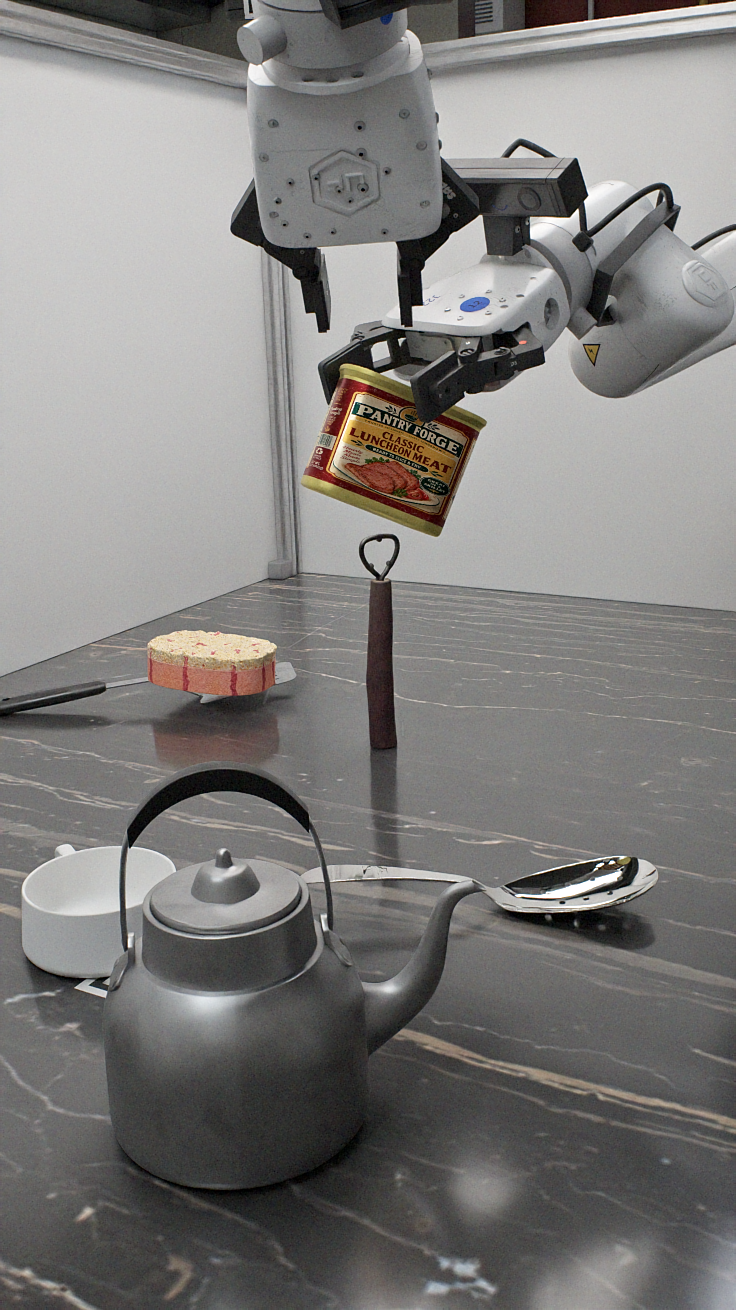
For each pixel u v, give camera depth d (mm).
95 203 1498
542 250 841
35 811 1049
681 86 1492
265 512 1904
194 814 1032
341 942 634
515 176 787
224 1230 559
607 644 1499
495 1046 694
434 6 2320
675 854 927
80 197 1474
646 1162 594
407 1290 520
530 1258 536
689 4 3908
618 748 1151
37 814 1042
